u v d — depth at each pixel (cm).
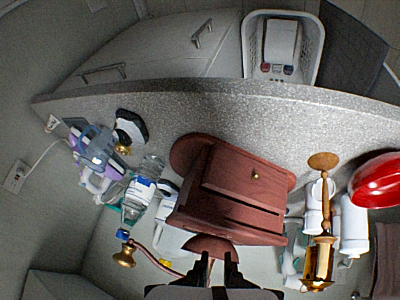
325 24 59.1
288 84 21.5
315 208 30.0
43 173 50.9
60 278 48.8
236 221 26.6
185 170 42.4
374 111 16.8
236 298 9.9
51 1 35.3
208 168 26.8
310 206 31.0
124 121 30.6
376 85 33.5
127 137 33.8
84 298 44.7
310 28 64.0
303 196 40.5
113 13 65.4
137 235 74.4
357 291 43.4
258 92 21.3
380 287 35.6
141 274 64.1
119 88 28.4
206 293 10.6
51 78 47.8
